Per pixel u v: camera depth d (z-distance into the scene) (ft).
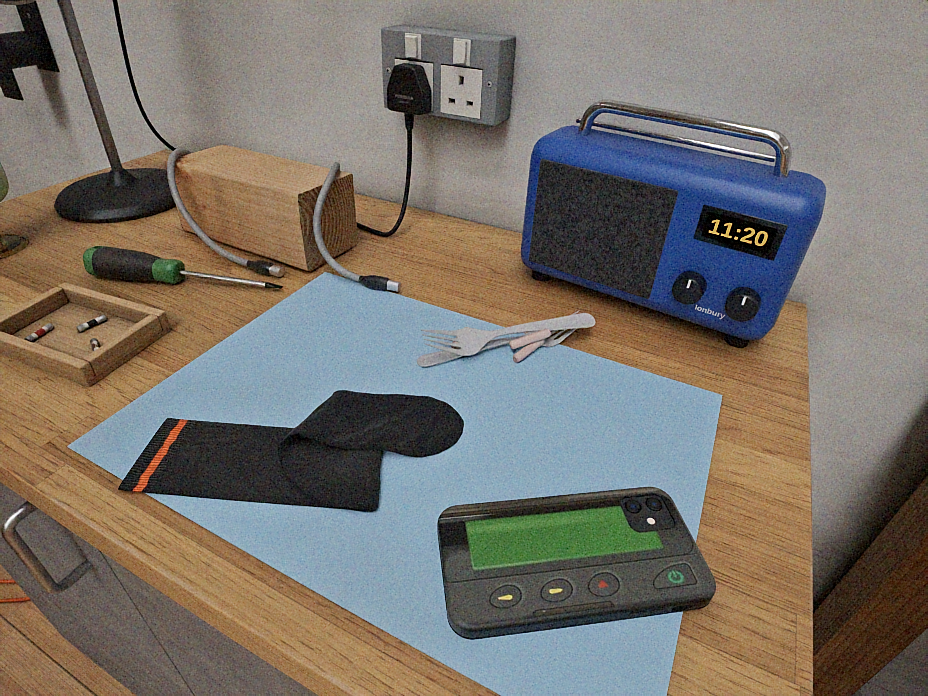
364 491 1.153
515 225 2.305
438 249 2.148
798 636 0.967
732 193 1.446
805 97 1.619
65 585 1.573
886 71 1.499
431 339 1.657
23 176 3.955
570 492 1.211
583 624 0.966
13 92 3.019
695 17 1.642
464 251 2.142
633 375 1.552
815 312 1.930
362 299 1.826
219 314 1.730
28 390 1.413
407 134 2.093
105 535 1.085
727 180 1.456
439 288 1.908
